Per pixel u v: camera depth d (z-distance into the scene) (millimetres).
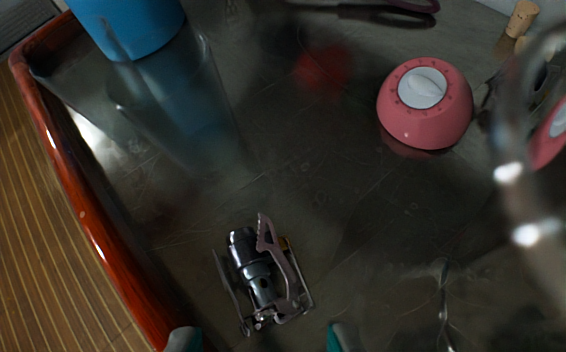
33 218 1322
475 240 132
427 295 190
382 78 279
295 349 186
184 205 243
